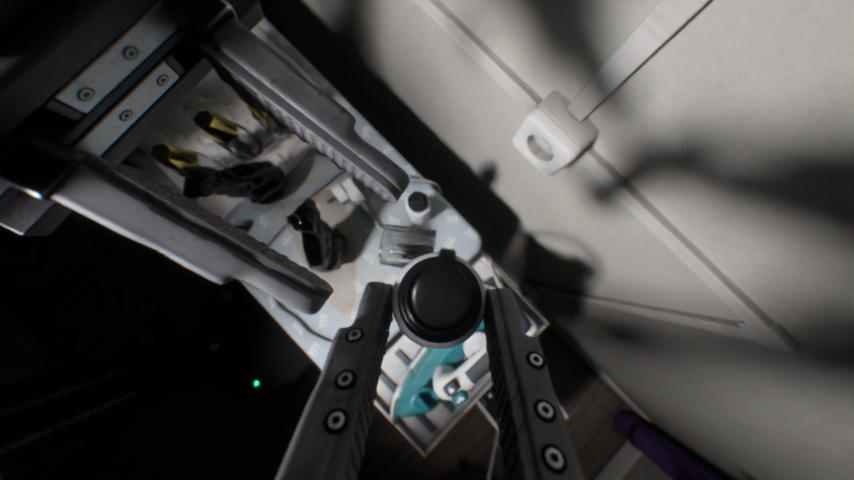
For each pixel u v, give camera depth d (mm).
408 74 569
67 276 1363
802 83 172
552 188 475
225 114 542
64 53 65
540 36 282
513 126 429
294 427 1336
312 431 70
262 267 89
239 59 85
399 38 492
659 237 347
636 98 255
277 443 1326
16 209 86
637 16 210
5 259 1361
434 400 438
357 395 78
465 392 375
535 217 614
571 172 405
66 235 1382
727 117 214
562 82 303
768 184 226
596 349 1090
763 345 367
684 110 232
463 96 474
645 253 413
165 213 79
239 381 1106
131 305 1360
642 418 1368
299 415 1342
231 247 86
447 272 71
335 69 966
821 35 154
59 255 1372
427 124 693
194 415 1325
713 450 897
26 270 1359
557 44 275
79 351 1331
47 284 1356
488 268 553
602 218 430
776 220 241
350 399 77
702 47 195
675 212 317
